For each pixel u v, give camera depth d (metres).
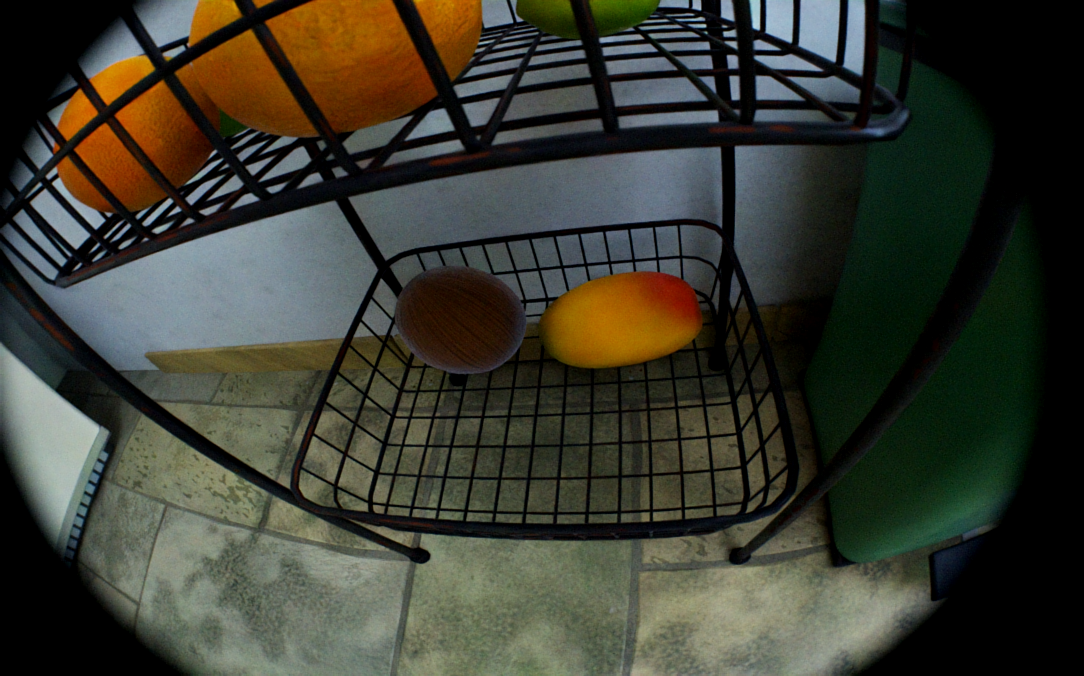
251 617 0.412
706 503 0.440
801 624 0.301
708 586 0.369
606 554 0.425
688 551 0.405
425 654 0.365
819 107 0.073
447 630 0.387
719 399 0.532
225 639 0.382
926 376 0.105
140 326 0.716
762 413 0.501
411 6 0.050
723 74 0.102
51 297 0.679
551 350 0.393
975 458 0.154
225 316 0.655
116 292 0.635
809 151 0.359
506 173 0.426
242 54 0.071
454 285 0.371
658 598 0.373
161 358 0.782
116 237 0.521
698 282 0.516
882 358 0.283
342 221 0.487
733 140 0.066
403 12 0.051
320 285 0.577
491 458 0.546
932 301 0.207
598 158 0.403
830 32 0.254
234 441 0.649
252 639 0.385
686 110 0.085
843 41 0.083
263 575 0.462
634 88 0.341
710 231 0.456
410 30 0.054
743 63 0.054
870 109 0.055
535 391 0.606
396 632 0.391
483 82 0.349
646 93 0.343
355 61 0.080
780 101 0.079
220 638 0.383
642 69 0.325
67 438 0.560
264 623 0.405
